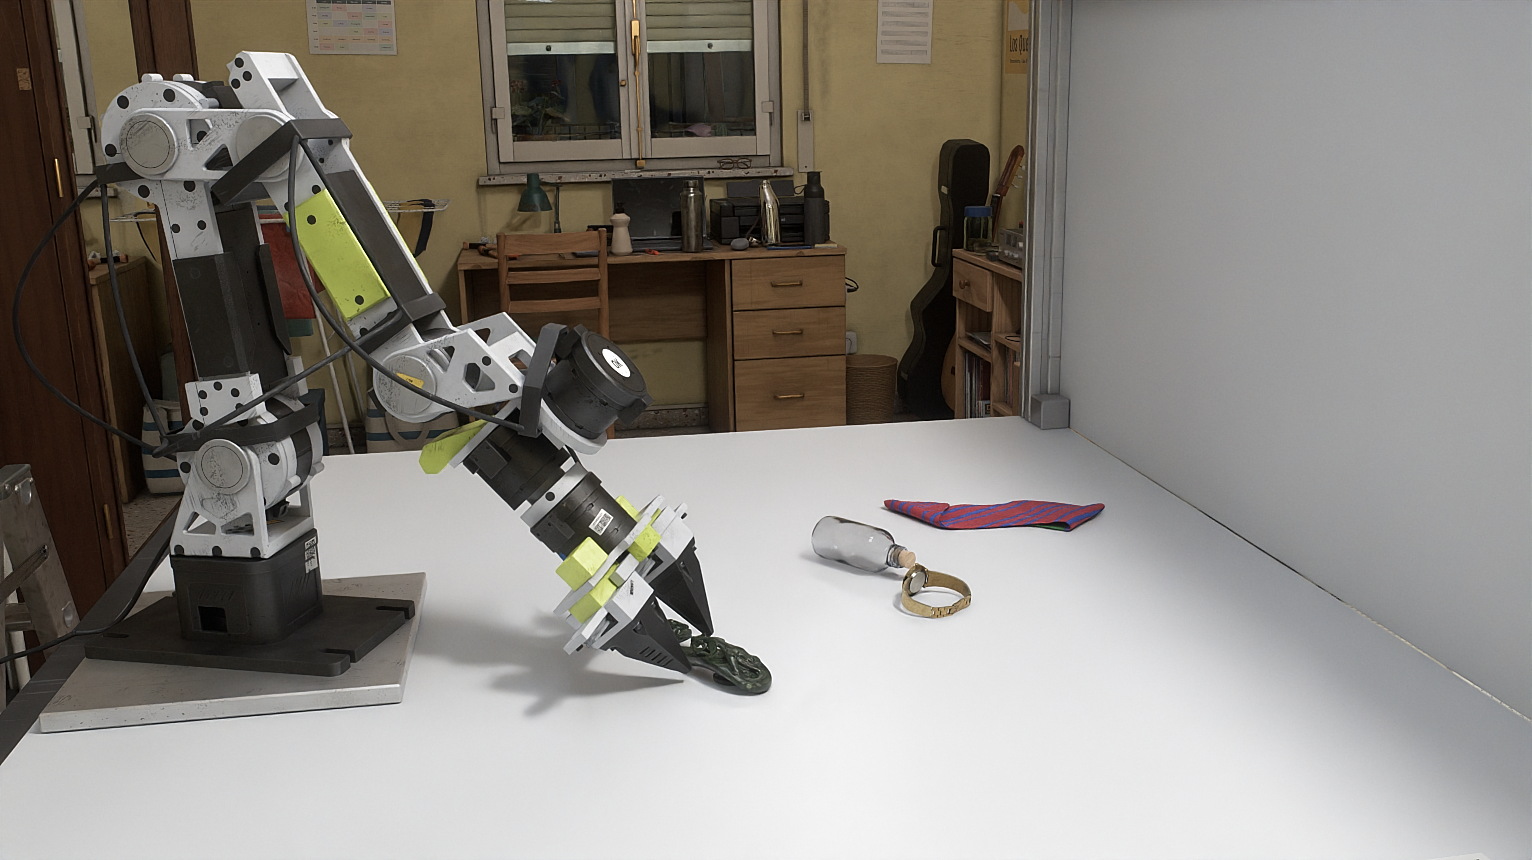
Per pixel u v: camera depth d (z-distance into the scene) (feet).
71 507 8.298
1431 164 3.241
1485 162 3.055
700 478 5.008
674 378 17.602
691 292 17.126
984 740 2.978
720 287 15.835
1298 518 3.920
